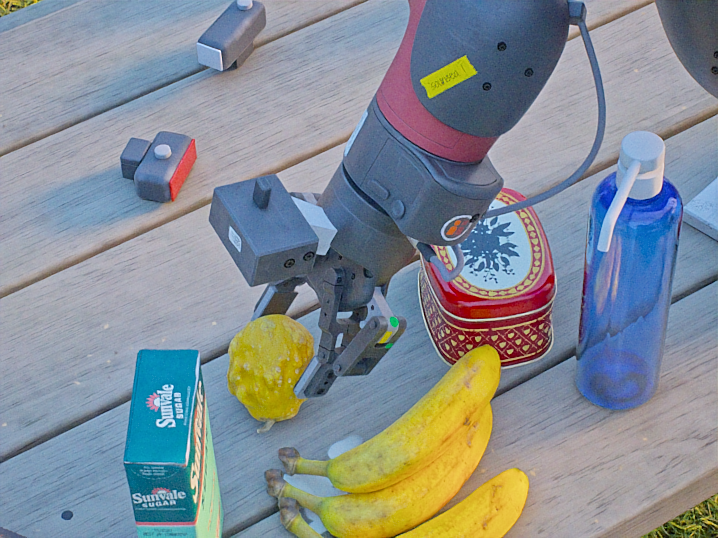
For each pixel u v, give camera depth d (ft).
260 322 4.409
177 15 5.554
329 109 5.257
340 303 4.268
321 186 5.048
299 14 5.543
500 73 3.859
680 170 5.055
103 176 5.097
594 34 5.445
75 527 4.312
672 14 3.694
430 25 3.889
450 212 3.988
